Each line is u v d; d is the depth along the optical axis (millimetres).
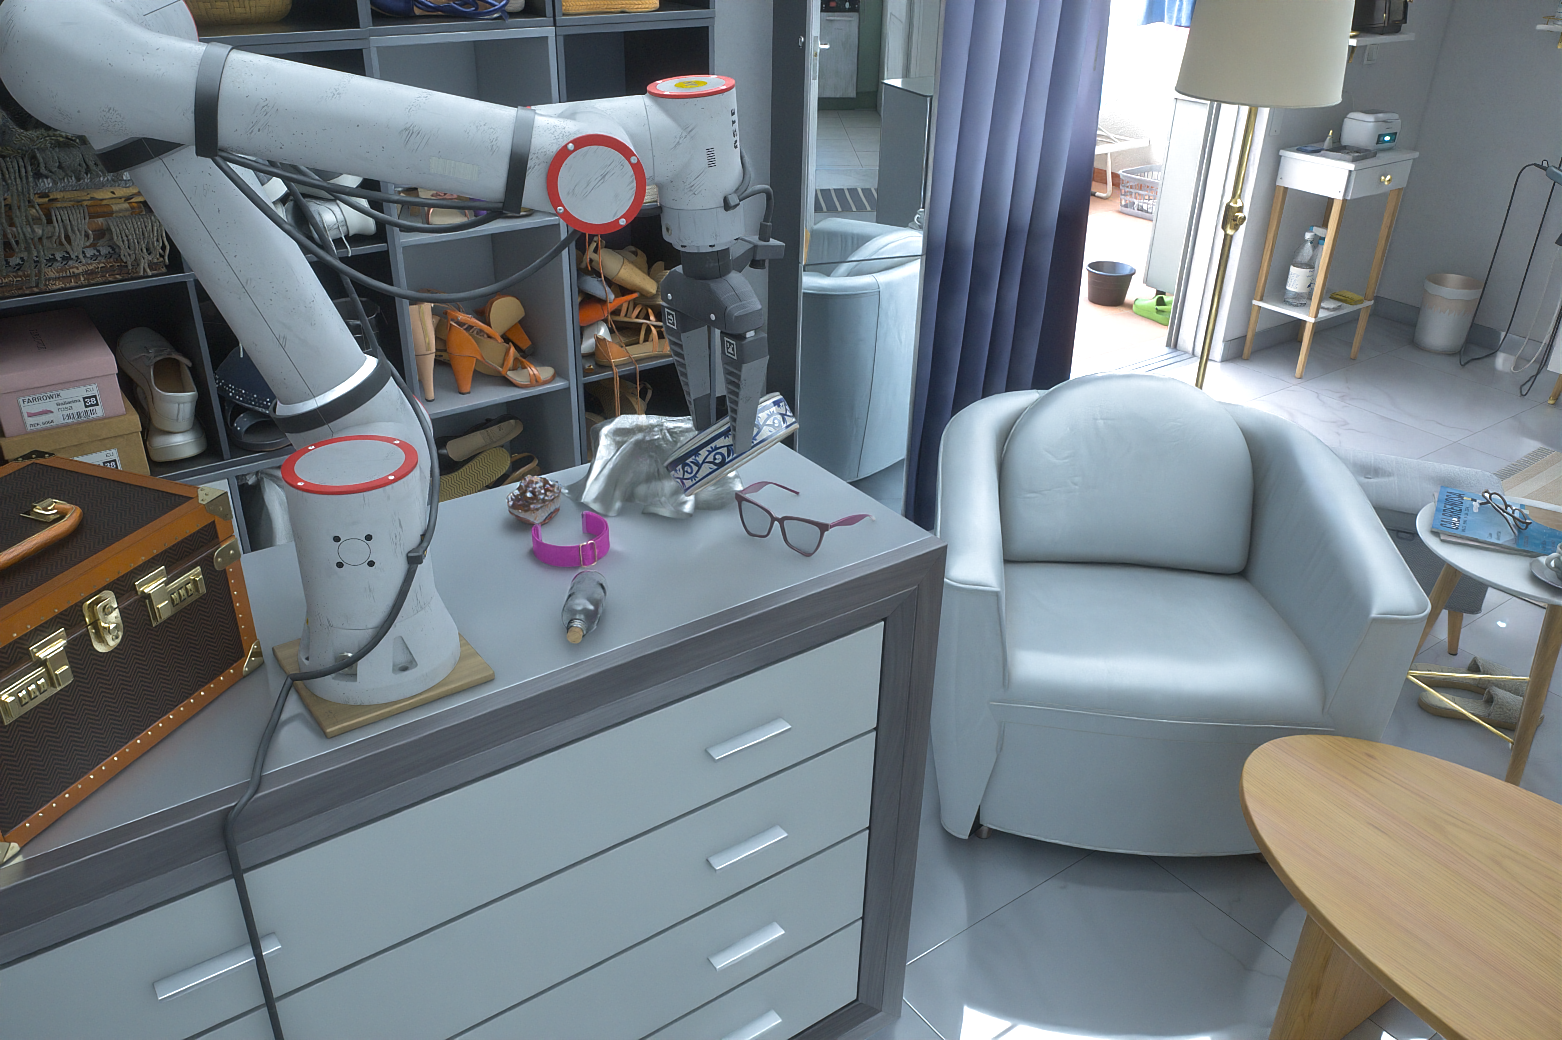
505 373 2514
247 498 2405
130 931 1025
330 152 938
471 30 2164
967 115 2943
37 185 1865
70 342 2066
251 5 2027
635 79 2709
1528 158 4675
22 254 1889
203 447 2201
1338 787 1910
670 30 2547
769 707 1387
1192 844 2291
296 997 1156
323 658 1122
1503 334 4909
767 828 1472
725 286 1160
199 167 1046
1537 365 4807
